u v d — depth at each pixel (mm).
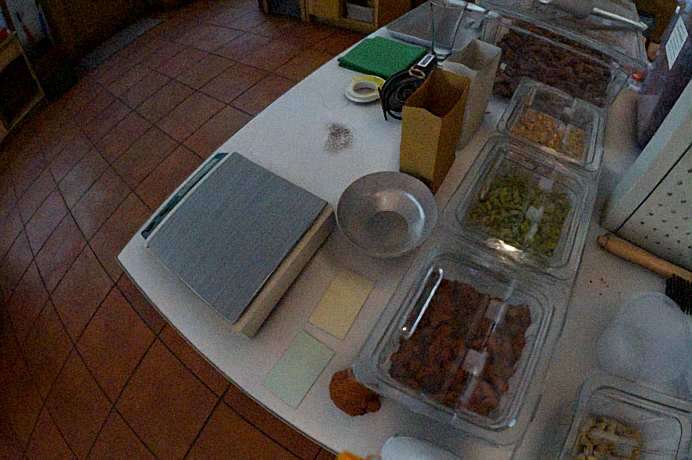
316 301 386
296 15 2117
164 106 1422
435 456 217
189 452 607
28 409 387
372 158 537
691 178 371
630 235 493
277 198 396
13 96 1111
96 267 848
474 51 535
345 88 625
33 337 568
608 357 386
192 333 326
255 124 553
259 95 1536
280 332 354
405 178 467
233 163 419
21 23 881
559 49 727
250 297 316
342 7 1920
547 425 328
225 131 1358
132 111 1375
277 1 2077
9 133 1030
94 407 557
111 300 799
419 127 404
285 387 316
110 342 714
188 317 337
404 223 468
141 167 1164
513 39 733
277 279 348
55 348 599
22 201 868
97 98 1419
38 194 928
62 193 979
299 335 356
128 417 594
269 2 2096
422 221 461
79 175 1063
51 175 1016
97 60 1703
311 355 344
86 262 843
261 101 1509
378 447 295
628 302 438
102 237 925
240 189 396
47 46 1239
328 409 312
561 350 388
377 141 562
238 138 528
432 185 477
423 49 748
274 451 685
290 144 534
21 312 589
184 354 782
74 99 1396
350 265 422
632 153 647
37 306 646
